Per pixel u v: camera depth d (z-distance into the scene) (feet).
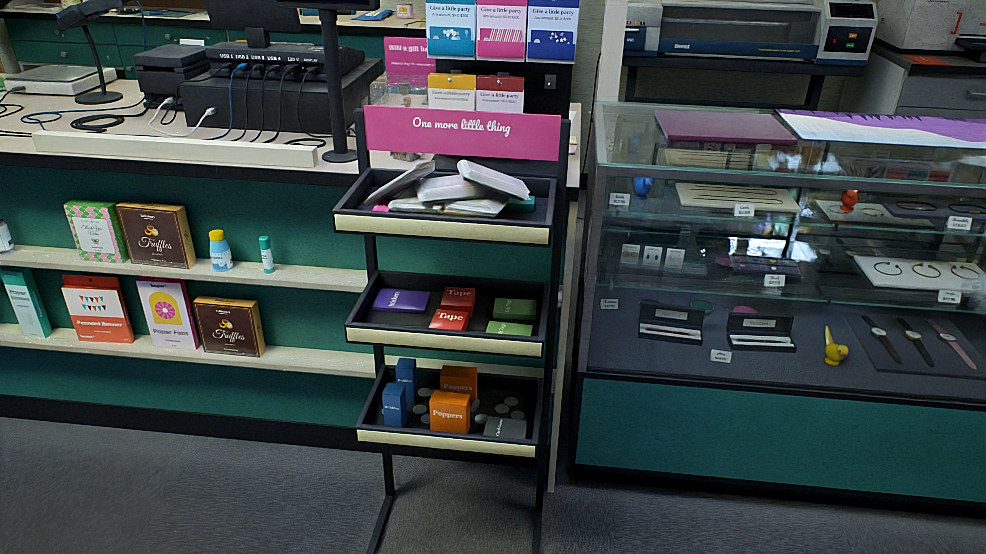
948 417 5.417
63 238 5.828
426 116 4.379
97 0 5.925
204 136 5.529
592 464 6.064
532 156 4.431
